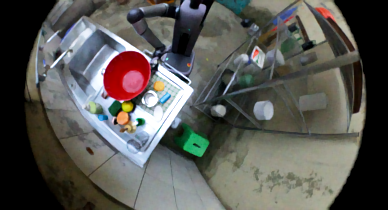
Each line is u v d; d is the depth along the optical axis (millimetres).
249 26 2168
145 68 568
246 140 812
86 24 568
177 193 456
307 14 520
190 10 498
